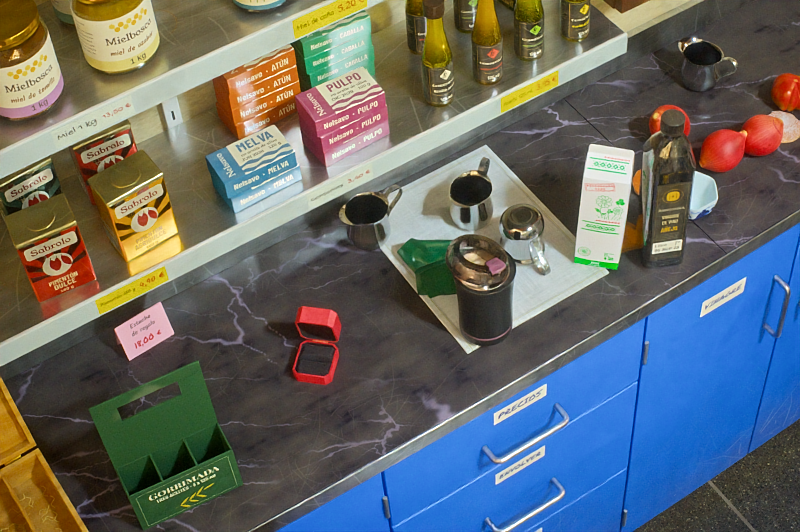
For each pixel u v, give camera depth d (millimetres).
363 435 1977
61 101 1569
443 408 2001
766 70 2462
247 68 1865
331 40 1917
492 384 2025
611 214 2071
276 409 2018
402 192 2211
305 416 2006
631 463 2474
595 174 2032
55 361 2102
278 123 1953
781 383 2660
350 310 2140
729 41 2523
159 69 1596
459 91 1975
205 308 2160
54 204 1706
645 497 2620
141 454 1855
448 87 1929
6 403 1892
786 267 2334
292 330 2120
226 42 1622
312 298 2162
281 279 2193
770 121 2268
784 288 2310
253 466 1950
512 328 2095
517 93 1977
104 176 1735
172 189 1875
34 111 1538
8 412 1900
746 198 2248
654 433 2447
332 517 1982
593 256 2144
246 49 1633
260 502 1907
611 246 2120
